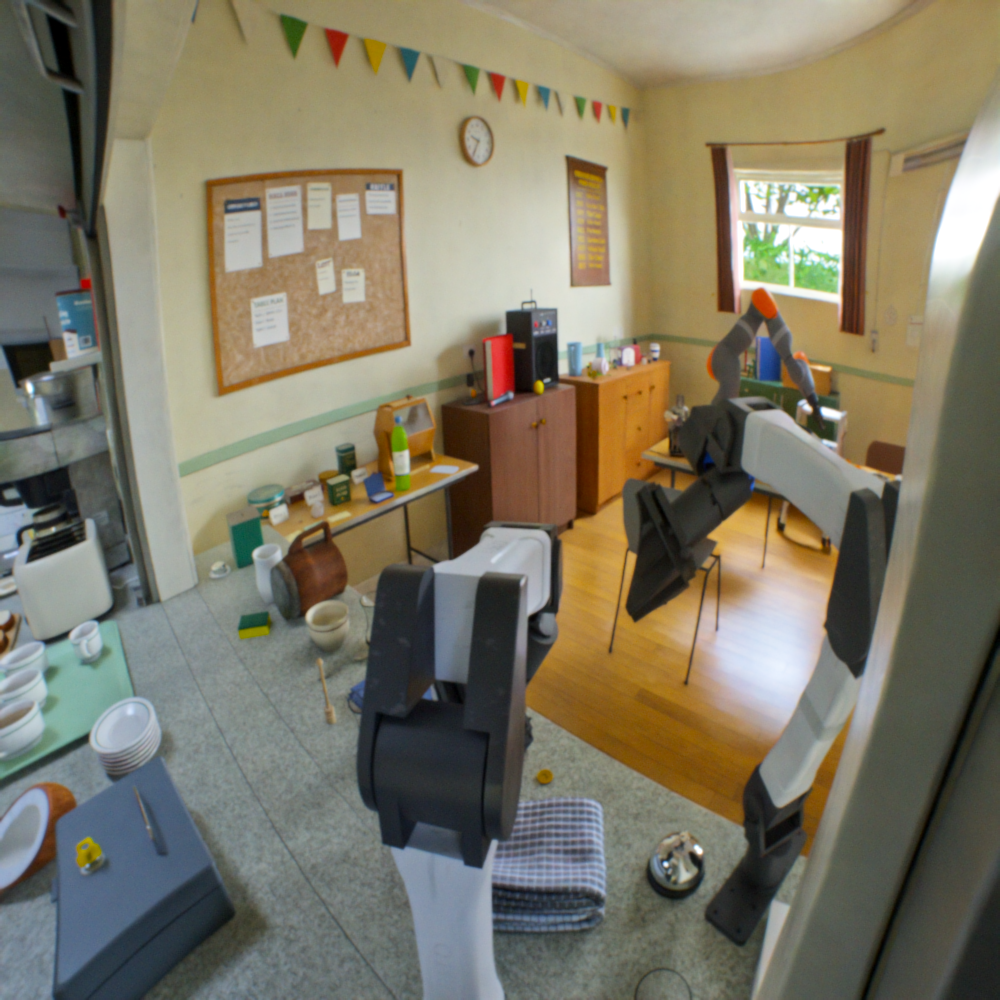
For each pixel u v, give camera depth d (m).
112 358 1.125
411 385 3.264
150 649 1.119
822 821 0.206
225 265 2.243
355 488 2.719
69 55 0.760
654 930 0.554
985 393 0.075
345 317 2.823
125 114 0.912
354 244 2.770
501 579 0.305
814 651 2.457
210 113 1.993
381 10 2.515
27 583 1.065
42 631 1.100
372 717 0.294
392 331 3.073
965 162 0.126
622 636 2.822
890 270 3.429
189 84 1.889
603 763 0.822
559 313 4.215
